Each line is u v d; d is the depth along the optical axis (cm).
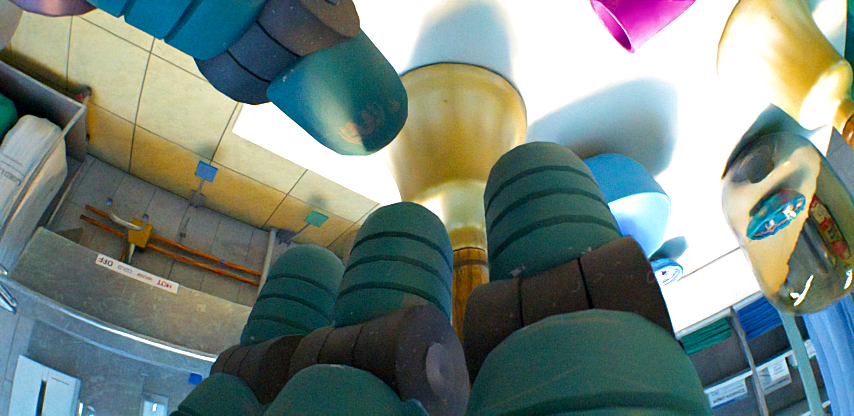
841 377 27.1
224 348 95.5
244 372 6.3
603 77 14.2
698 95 14.9
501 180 6.4
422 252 7.1
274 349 6.7
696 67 13.4
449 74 13.1
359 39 7.4
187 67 100.4
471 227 12.2
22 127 65.0
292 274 8.8
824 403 67.9
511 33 12.4
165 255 135.2
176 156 133.1
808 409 75.1
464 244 11.8
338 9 6.8
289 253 9.6
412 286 6.4
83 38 76.8
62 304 59.8
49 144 75.3
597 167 16.2
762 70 10.7
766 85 11.0
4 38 14.2
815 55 7.7
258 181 153.7
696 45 12.4
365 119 8.1
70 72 85.0
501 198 6.1
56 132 78.9
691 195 22.7
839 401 25.8
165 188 148.6
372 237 7.5
